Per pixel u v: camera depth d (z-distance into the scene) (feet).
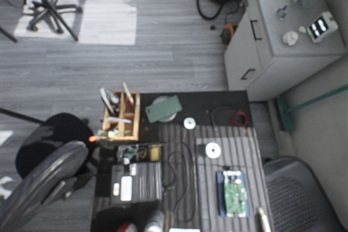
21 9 6.541
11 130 4.918
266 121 5.000
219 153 2.297
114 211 2.161
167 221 2.123
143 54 5.819
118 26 6.245
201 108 2.636
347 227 3.034
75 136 3.356
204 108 2.636
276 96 4.670
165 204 2.187
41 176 1.887
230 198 2.128
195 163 2.358
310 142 3.797
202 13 6.327
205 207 2.166
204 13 6.458
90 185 4.417
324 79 3.414
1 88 5.382
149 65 5.667
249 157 2.376
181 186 2.259
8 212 1.766
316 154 3.647
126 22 6.310
